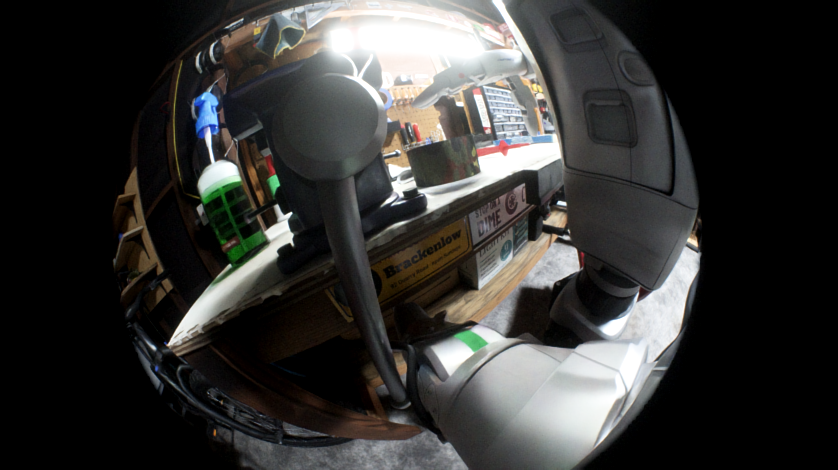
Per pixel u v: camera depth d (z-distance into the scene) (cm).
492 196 15.8
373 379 51.6
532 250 84.8
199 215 48.6
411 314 18.5
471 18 84.1
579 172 6.8
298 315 14.4
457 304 73.0
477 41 55.4
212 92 16.0
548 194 17.7
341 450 33.1
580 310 11.5
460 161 19.1
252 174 53.1
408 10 36.4
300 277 9.8
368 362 57.4
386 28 43.7
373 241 11.5
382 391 65.2
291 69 5.2
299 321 14.6
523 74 14.1
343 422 17.3
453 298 77.1
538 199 17.2
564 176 8.7
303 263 10.8
